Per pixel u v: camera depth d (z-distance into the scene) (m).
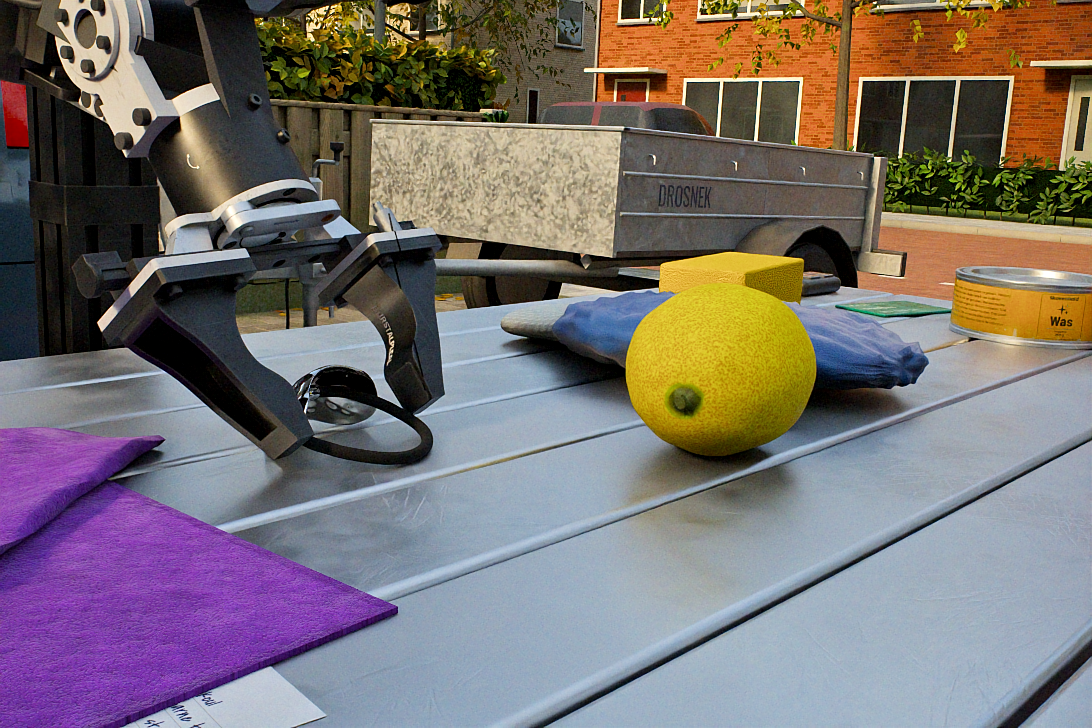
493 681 0.261
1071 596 0.327
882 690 0.264
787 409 0.434
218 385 0.413
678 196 3.409
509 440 0.469
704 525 0.374
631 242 3.276
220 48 0.442
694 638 0.293
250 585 0.304
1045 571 0.346
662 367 0.426
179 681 0.250
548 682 0.261
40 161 0.709
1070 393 0.613
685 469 0.438
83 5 0.445
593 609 0.303
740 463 0.450
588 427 0.496
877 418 0.536
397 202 3.874
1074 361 0.715
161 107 0.434
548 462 0.439
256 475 0.407
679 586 0.321
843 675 0.271
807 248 3.719
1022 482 0.440
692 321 0.427
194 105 0.440
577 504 0.390
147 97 0.432
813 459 0.460
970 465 0.461
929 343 0.757
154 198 0.723
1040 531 0.383
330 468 0.419
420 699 0.251
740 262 0.803
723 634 0.292
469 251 4.470
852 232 4.277
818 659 0.279
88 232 0.707
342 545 0.342
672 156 3.353
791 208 3.913
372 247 0.470
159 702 0.240
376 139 3.925
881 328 0.608
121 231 0.713
